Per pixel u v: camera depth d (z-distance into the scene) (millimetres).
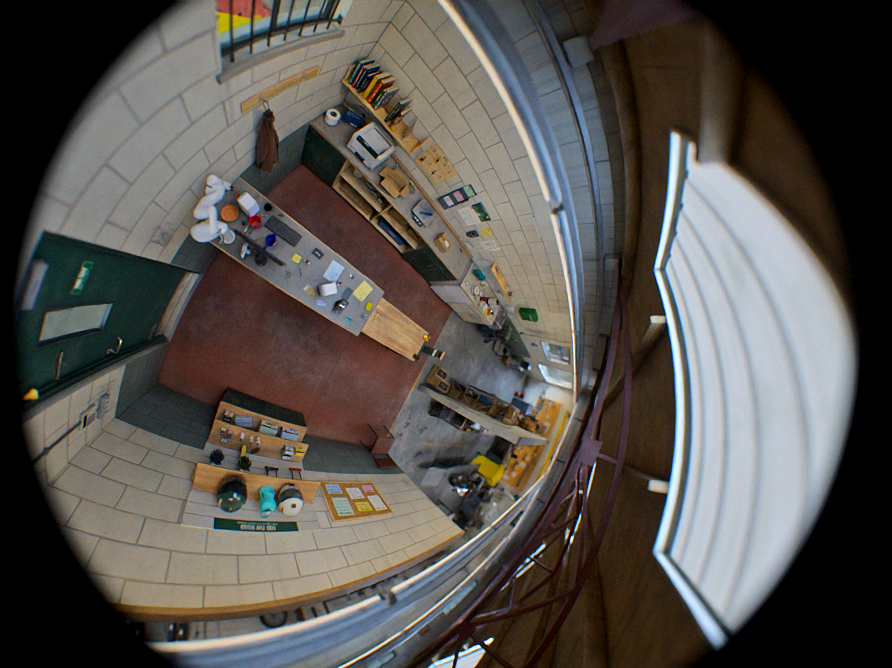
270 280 1443
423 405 4449
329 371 2846
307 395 2641
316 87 815
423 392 4369
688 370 615
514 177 1619
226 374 1800
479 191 1990
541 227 2028
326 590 686
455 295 3676
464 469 5396
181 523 443
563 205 864
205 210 641
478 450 7154
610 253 1741
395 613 474
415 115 1344
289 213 1998
